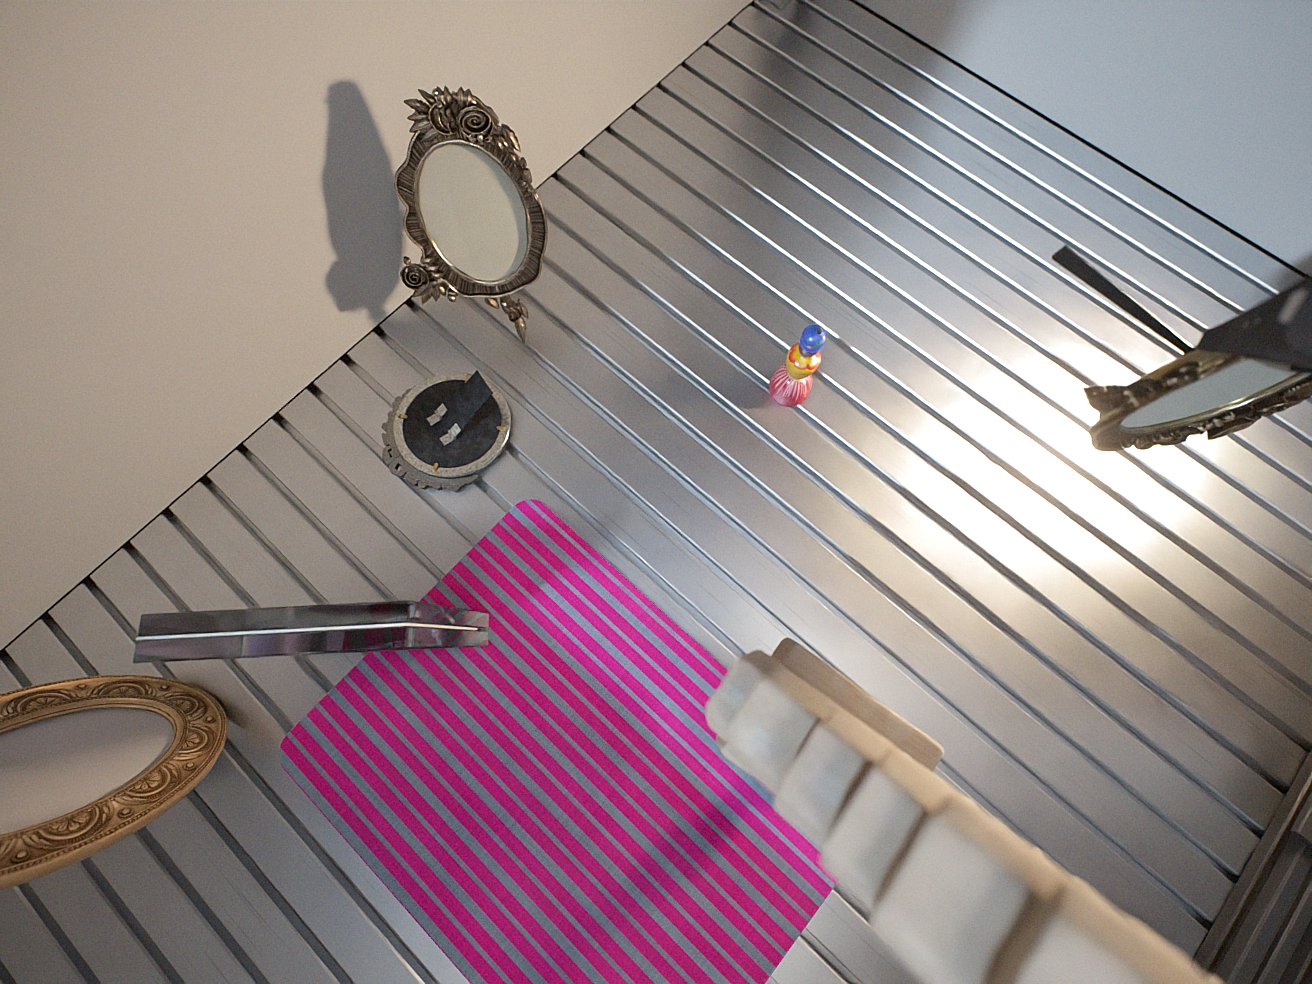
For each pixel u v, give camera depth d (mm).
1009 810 461
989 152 635
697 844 452
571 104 578
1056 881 135
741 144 644
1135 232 604
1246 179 566
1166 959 115
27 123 298
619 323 590
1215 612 501
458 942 435
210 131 361
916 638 496
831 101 650
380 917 452
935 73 661
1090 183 628
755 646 494
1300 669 489
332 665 491
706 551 516
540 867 448
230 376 487
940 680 487
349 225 478
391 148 461
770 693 224
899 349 569
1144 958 115
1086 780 466
